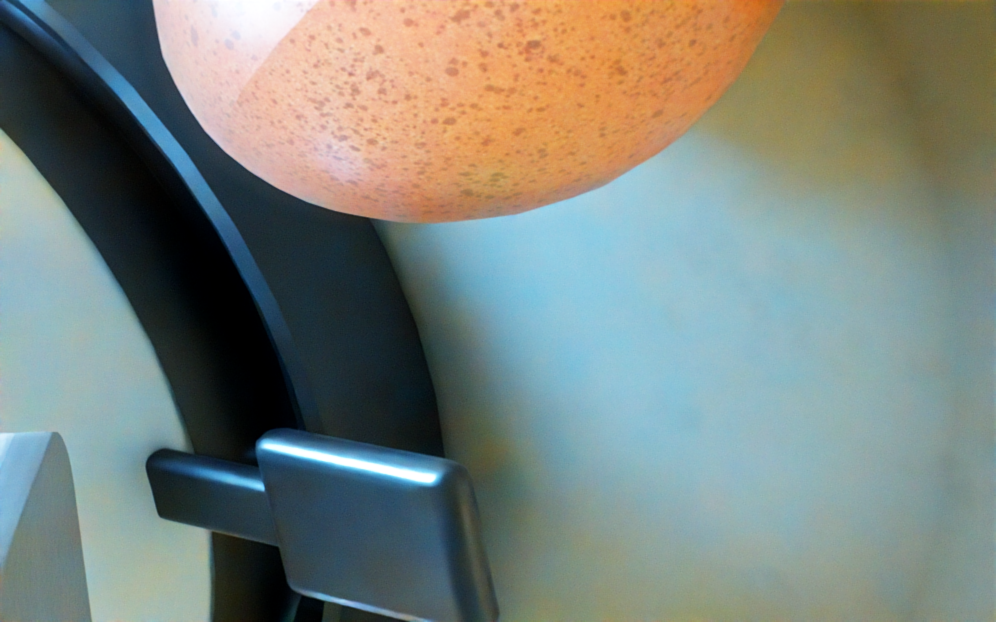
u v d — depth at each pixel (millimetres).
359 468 316
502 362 352
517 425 356
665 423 338
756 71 303
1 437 123
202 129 341
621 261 330
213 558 357
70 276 338
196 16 270
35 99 346
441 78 258
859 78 295
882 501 322
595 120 264
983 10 281
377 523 318
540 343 346
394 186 273
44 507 120
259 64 266
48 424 333
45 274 336
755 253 316
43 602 119
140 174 348
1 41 351
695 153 315
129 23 344
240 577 362
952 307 301
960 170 292
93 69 340
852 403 317
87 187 343
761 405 327
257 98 269
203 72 274
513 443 358
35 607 117
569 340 342
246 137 277
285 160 276
